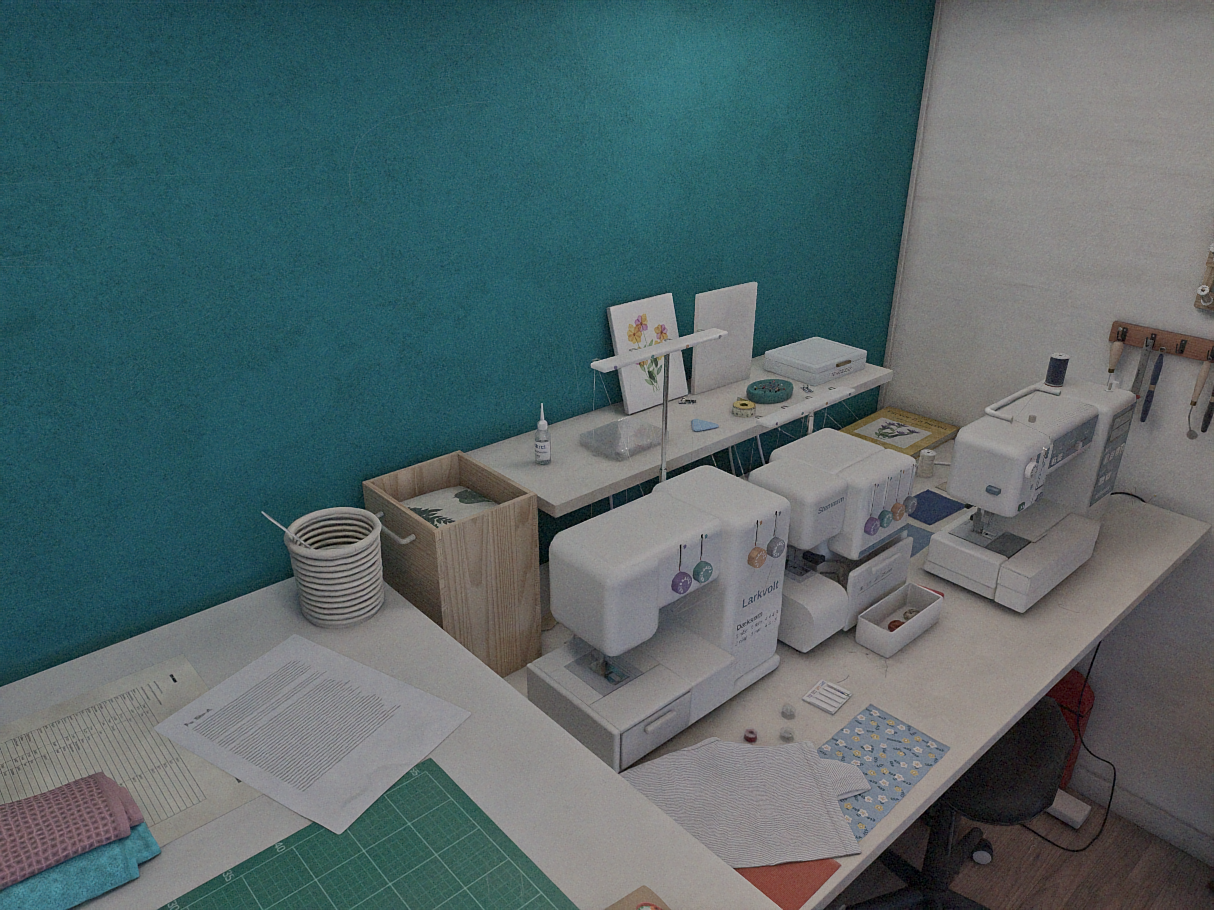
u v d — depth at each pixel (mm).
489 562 1297
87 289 1058
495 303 1458
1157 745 2096
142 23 1009
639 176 1576
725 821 1130
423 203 1314
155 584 1229
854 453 1497
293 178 1177
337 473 1364
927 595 1532
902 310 2277
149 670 1115
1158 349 1845
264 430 1263
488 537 1279
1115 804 2204
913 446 2141
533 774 957
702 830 1118
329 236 1235
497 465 1468
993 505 1511
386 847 867
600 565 1134
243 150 1124
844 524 1447
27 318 1027
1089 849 2112
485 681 1097
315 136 1178
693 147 1641
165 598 1245
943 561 1617
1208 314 1774
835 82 1851
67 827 828
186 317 1143
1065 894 2001
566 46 1390
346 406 1337
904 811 1154
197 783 946
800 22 1723
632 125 1529
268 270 1194
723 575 1259
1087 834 2152
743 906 811
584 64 1423
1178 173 1746
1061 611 1558
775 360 1861
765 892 1043
